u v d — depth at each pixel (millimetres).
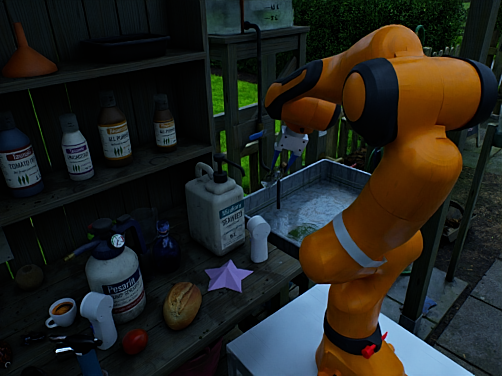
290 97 810
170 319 986
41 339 980
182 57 1148
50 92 1116
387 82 487
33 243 1225
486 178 3571
